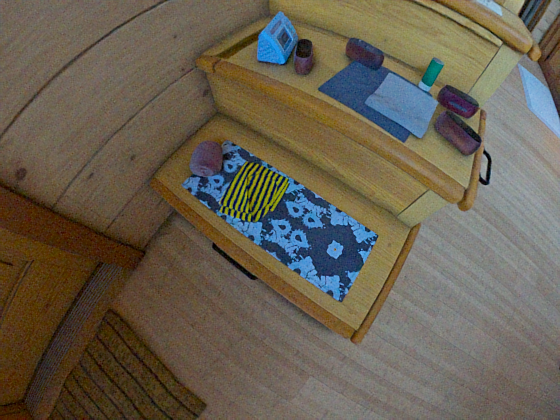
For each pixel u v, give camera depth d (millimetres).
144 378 478
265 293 590
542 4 1049
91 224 413
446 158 306
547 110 979
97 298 563
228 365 515
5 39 105
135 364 494
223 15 393
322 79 369
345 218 468
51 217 297
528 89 1054
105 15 212
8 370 309
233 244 450
